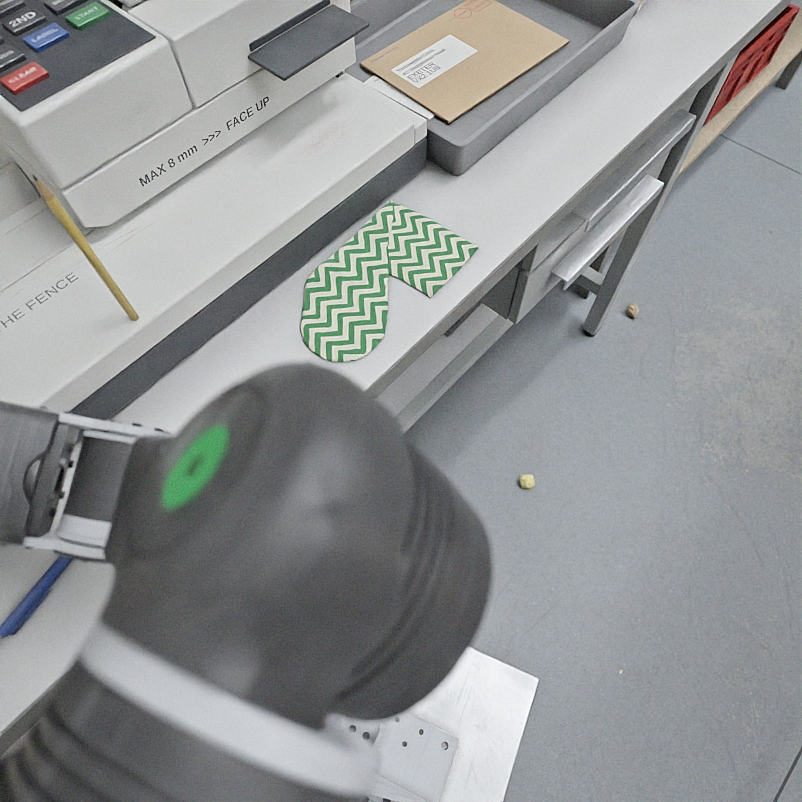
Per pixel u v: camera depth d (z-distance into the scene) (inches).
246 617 5.67
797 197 73.70
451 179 26.36
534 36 30.53
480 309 55.84
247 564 5.63
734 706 47.62
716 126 66.53
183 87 19.79
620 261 53.78
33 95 17.06
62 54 17.96
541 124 27.98
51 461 13.30
